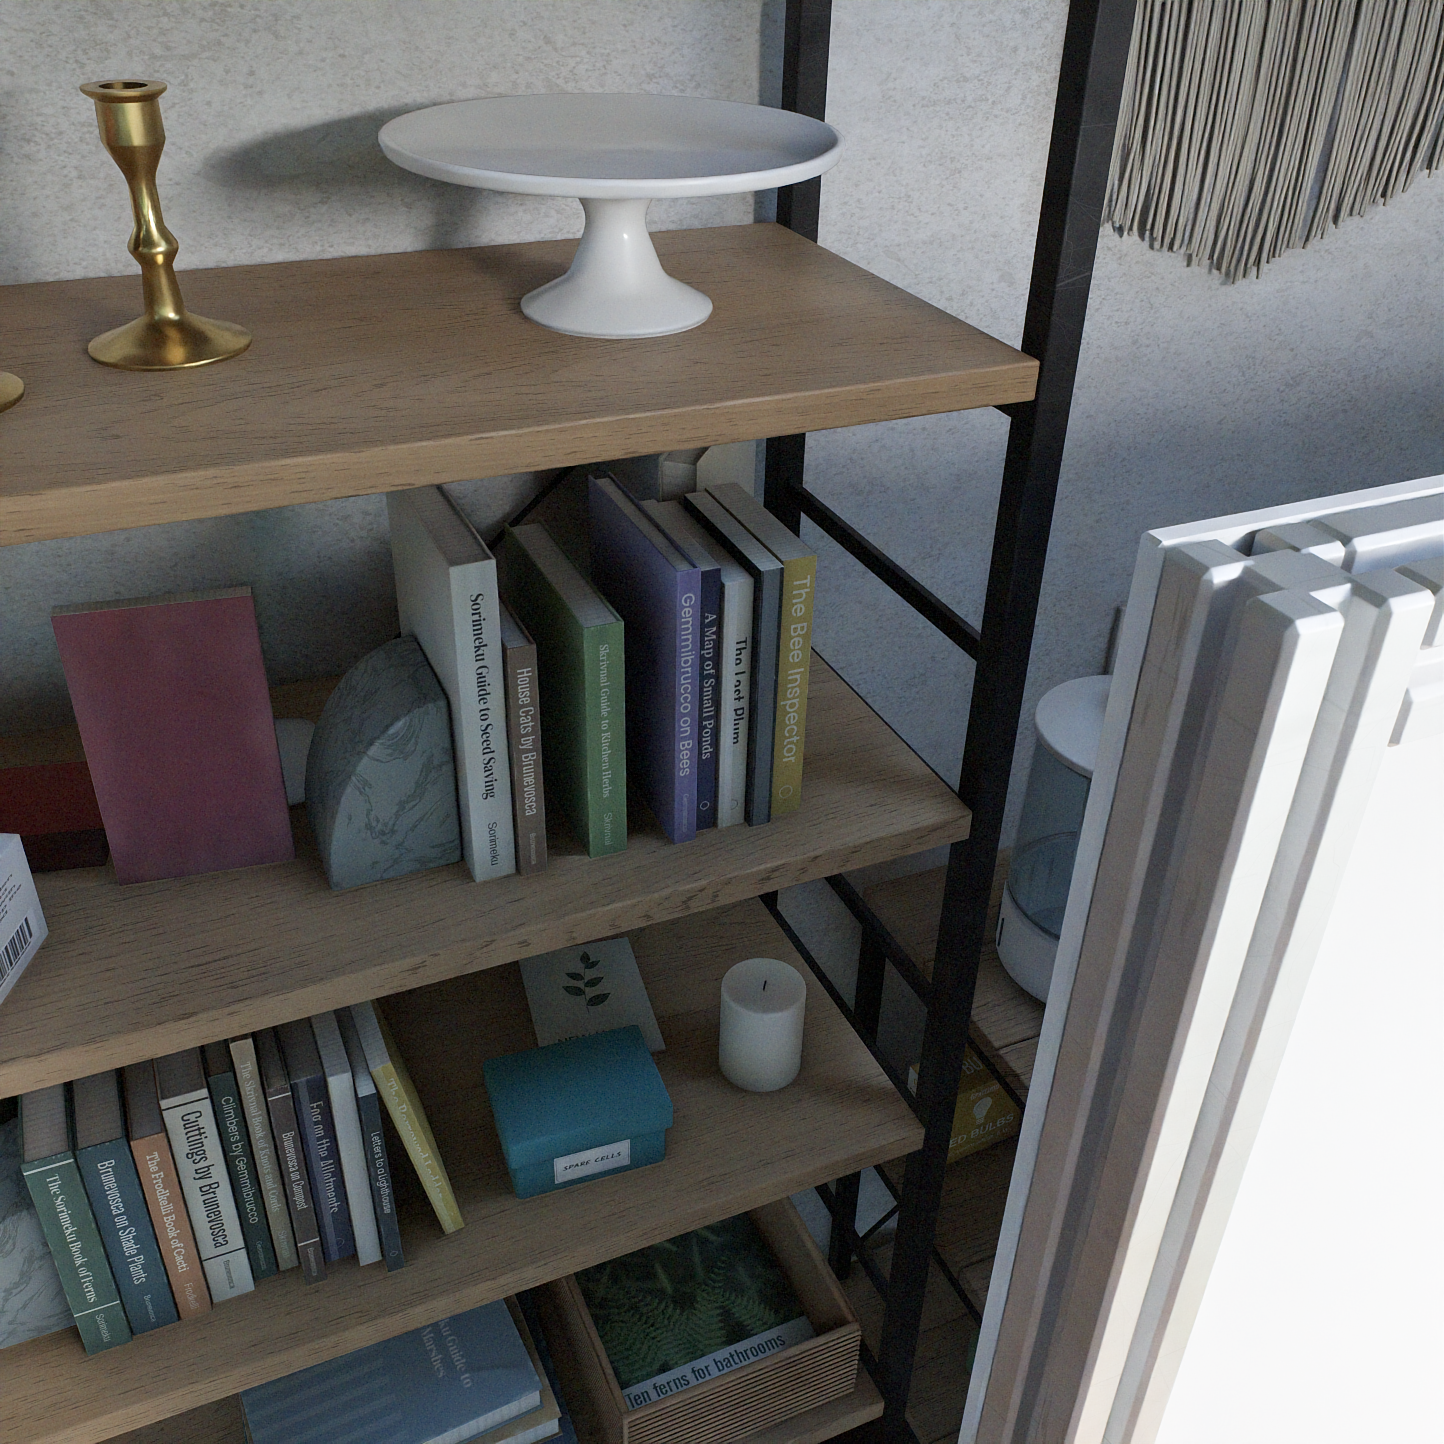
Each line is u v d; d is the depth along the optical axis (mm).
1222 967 245
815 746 1046
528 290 903
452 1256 1040
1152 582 234
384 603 1134
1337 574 223
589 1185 1097
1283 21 1184
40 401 715
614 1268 1457
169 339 768
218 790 875
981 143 1147
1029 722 1516
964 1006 1087
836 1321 1349
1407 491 251
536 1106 1077
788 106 1024
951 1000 1076
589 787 896
